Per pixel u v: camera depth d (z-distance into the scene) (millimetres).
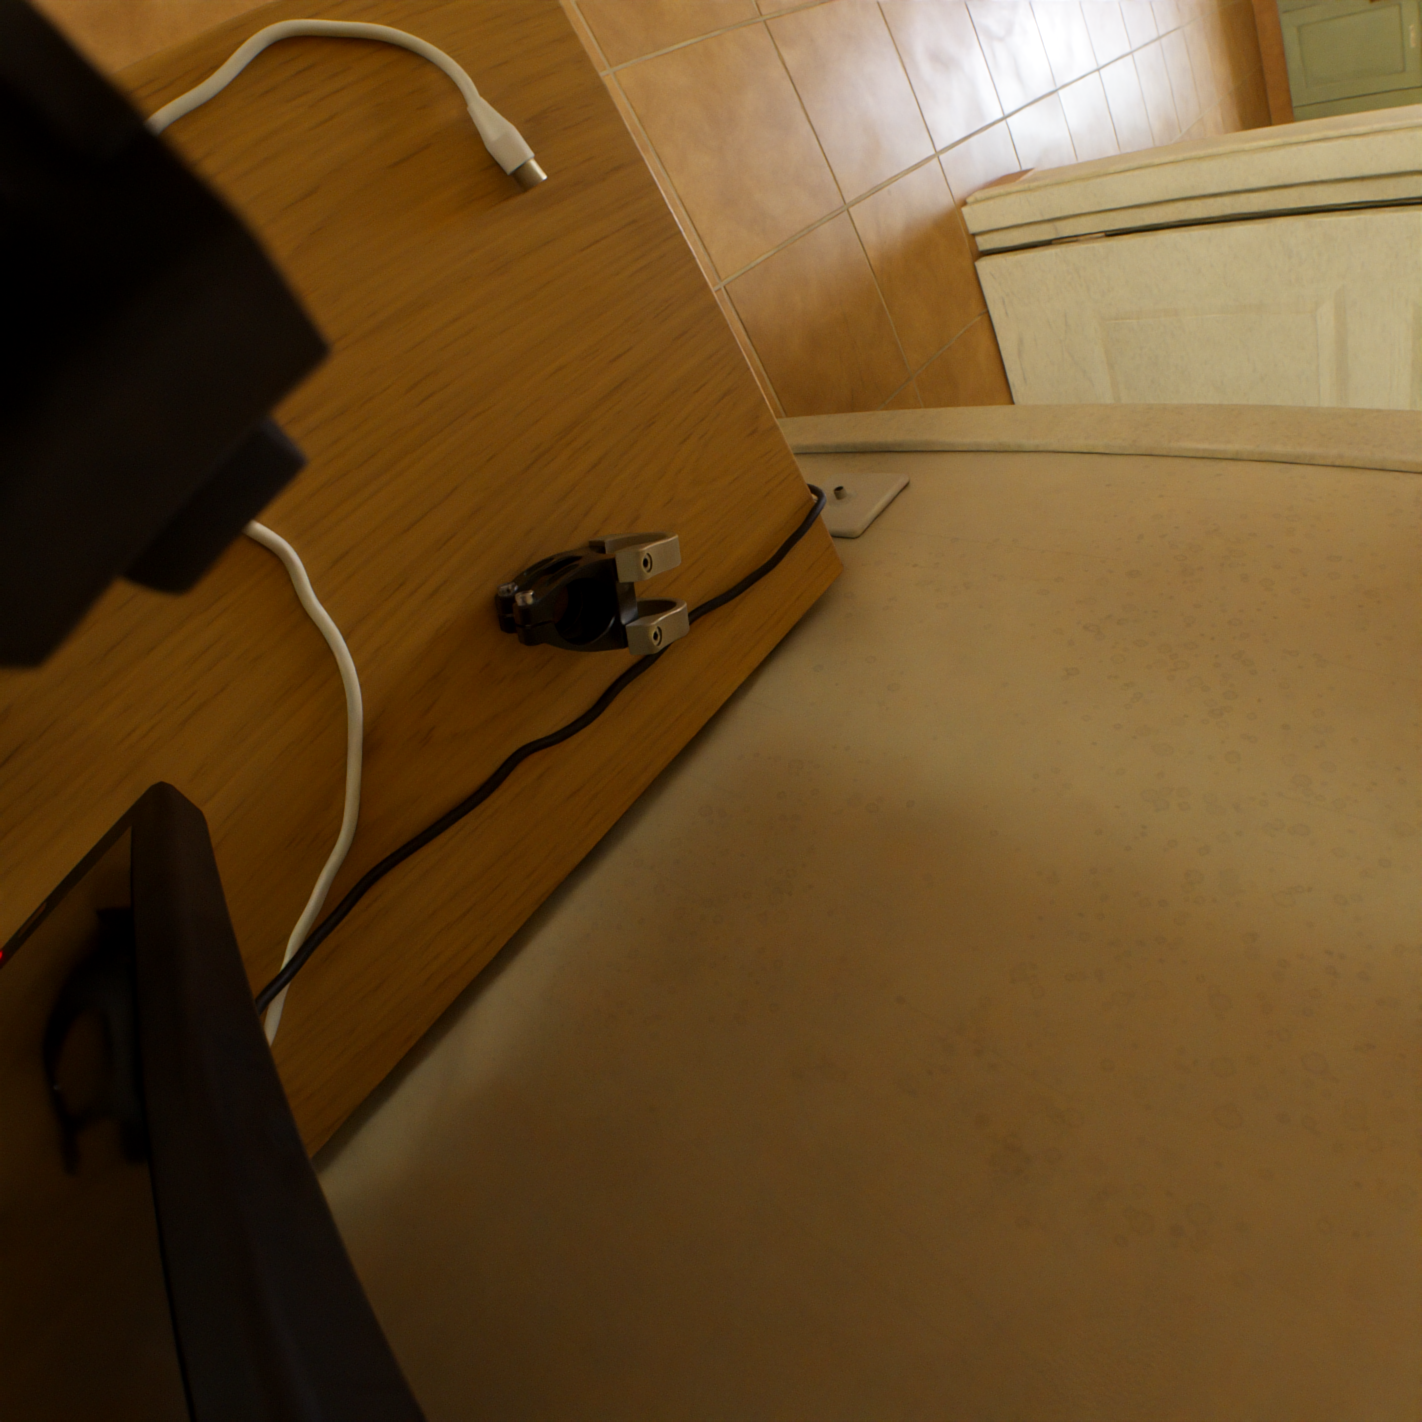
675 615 358
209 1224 75
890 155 1155
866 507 570
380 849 343
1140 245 1103
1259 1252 170
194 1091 96
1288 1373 144
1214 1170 193
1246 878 254
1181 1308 170
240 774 293
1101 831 302
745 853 390
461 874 374
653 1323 235
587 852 424
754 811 409
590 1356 233
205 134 222
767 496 453
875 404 1258
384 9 247
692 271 382
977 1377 182
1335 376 1019
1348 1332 143
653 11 818
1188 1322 166
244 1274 69
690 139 909
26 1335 71
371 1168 340
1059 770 335
